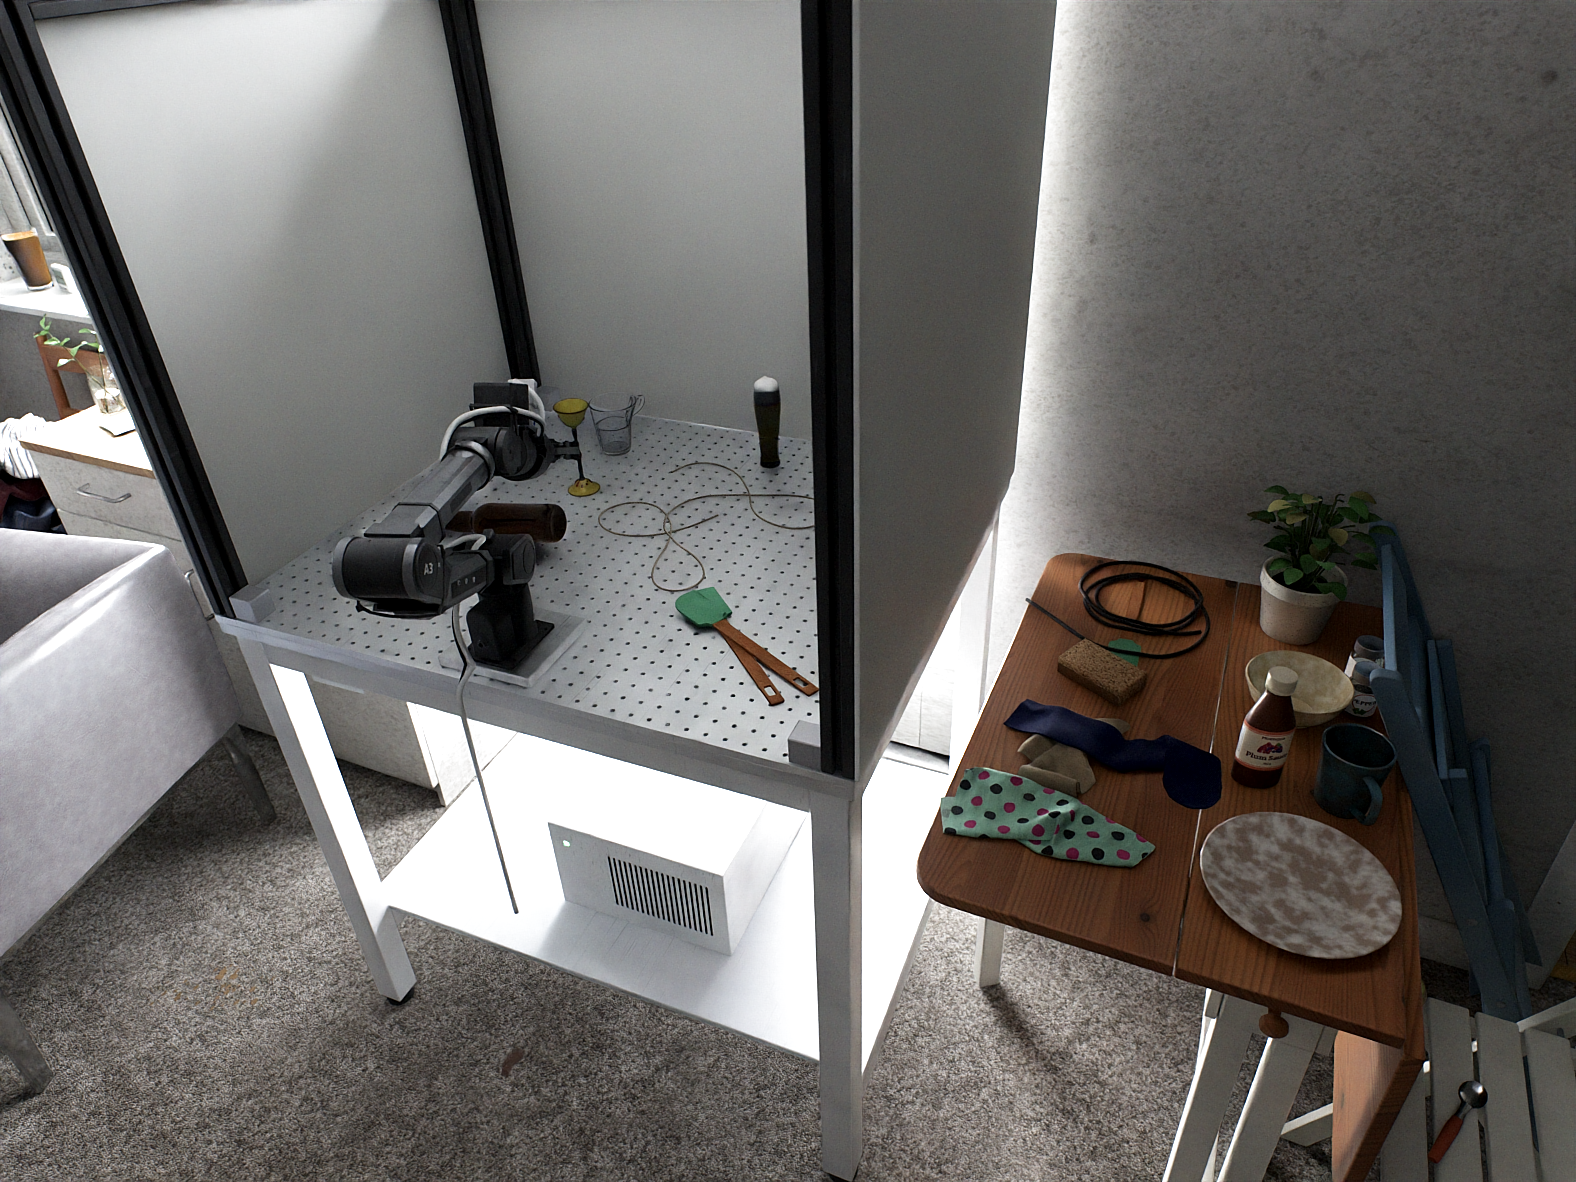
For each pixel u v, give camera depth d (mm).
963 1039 1877
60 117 1144
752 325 1804
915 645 1298
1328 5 1308
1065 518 1825
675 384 1930
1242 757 1328
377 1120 1795
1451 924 1925
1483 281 1392
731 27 1556
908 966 1777
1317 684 1467
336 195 1558
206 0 1315
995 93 1161
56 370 2765
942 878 1246
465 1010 1965
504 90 1753
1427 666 1581
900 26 835
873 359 929
